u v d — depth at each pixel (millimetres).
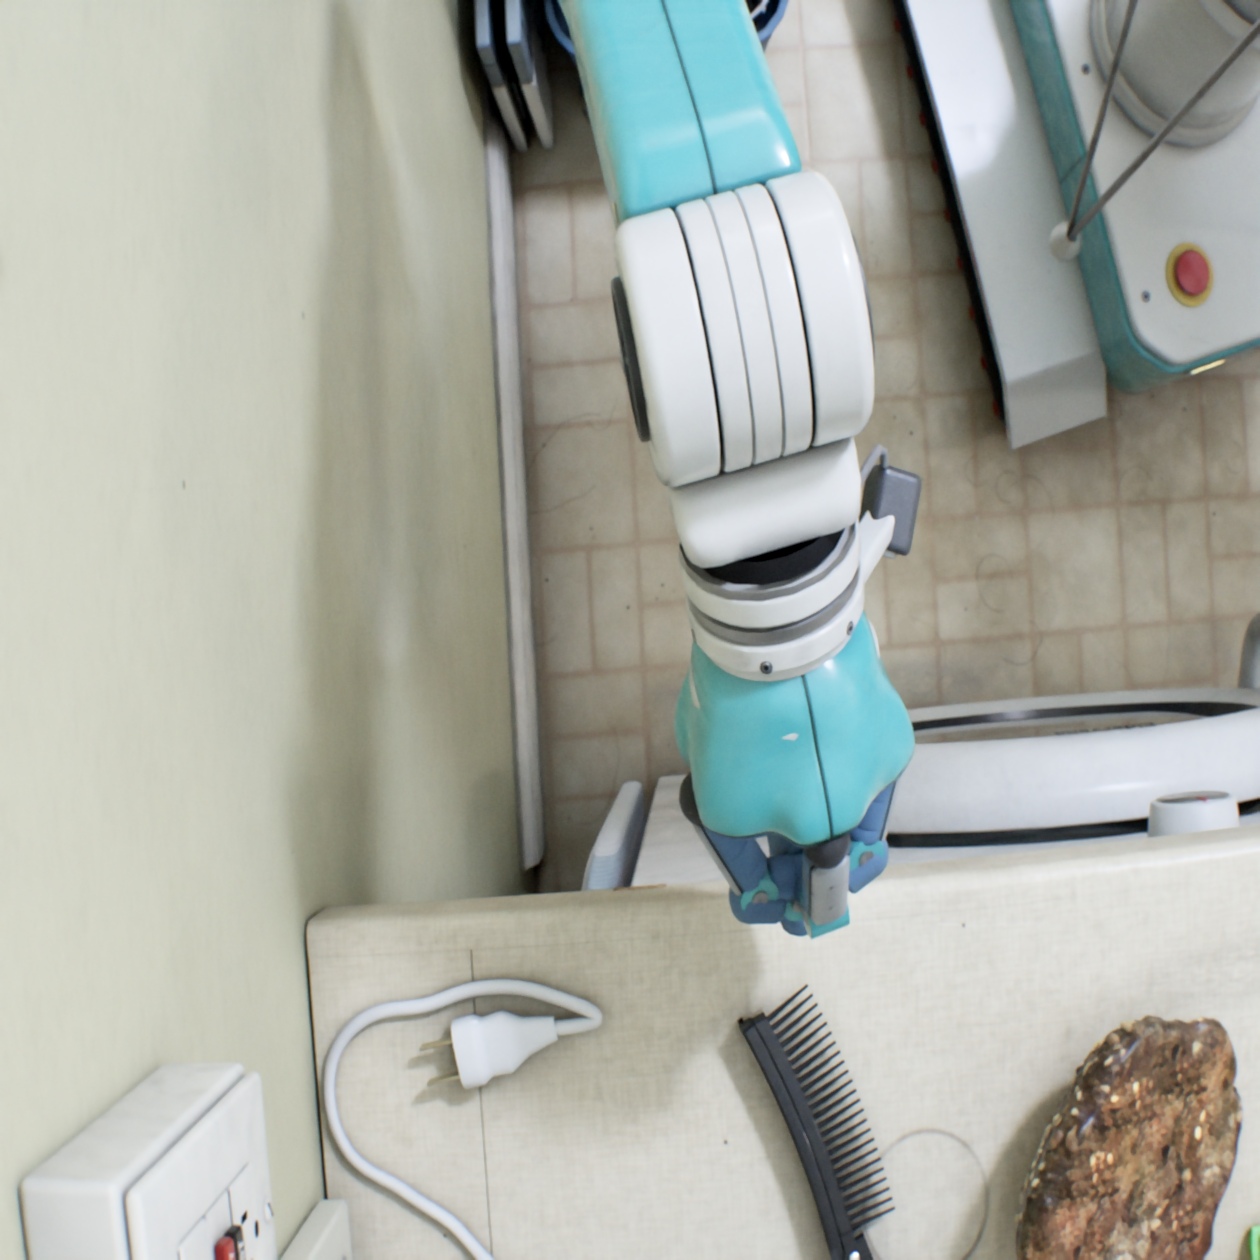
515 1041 647
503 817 1369
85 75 449
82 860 427
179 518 533
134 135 495
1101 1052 597
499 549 1444
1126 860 648
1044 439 1555
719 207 448
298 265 722
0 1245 347
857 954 653
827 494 477
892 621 1564
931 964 651
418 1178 664
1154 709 1222
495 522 1425
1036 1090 648
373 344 896
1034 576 1556
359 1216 665
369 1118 665
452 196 1245
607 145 485
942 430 1562
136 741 478
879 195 1566
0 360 385
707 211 447
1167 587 1547
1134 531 1550
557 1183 660
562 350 1584
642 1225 658
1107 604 1551
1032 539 1556
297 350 714
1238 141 1307
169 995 492
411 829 937
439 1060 663
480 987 656
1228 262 1308
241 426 616
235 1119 441
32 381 407
